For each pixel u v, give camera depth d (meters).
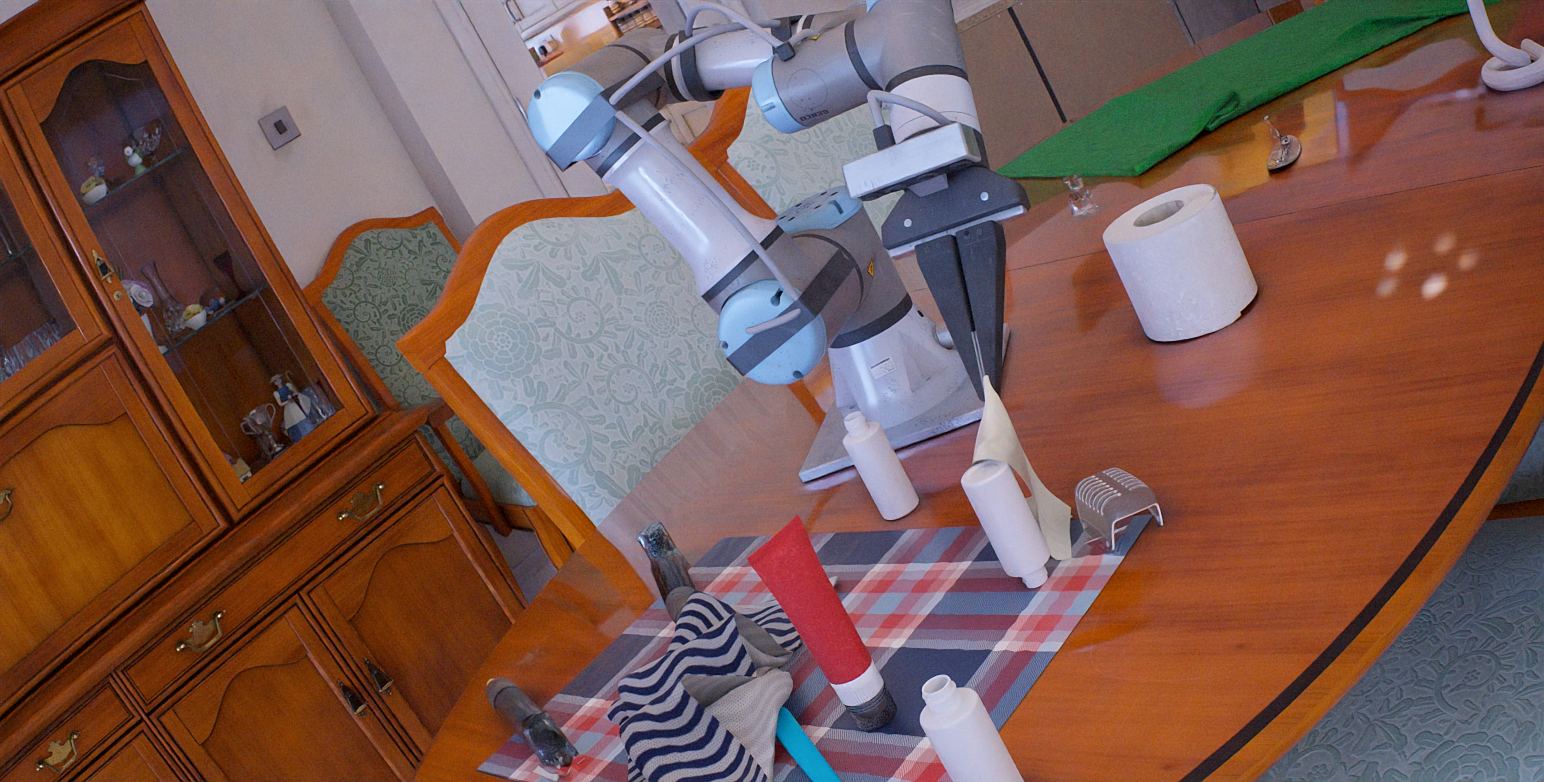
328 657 2.446
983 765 0.668
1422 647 0.945
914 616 0.932
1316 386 0.920
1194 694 0.696
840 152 2.021
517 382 1.649
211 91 2.966
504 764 1.028
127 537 2.319
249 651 2.343
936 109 0.928
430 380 1.639
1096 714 0.728
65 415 2.253
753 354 1.122
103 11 2.343
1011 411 1.164
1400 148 1.232
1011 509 0.855
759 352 1.119
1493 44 1.185
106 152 2.699
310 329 2.611
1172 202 1.131
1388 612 0.668
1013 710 0.772
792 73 1.003
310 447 2.587
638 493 1.459
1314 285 1.068
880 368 1.229
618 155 1.100
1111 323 1.225
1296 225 1.202
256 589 2.368
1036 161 1.876
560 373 1.676
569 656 1.160
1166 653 0.743
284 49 3.101
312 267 3.112
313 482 2.497
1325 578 0.720
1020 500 0.860
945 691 0.664
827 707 0.880
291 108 3.105
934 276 0.929
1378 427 0.825
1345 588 0.701
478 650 2.668
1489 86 1.236
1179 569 0.813
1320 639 0.675
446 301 1.665
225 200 2.510
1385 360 0.895
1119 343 1.175
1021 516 0.859
